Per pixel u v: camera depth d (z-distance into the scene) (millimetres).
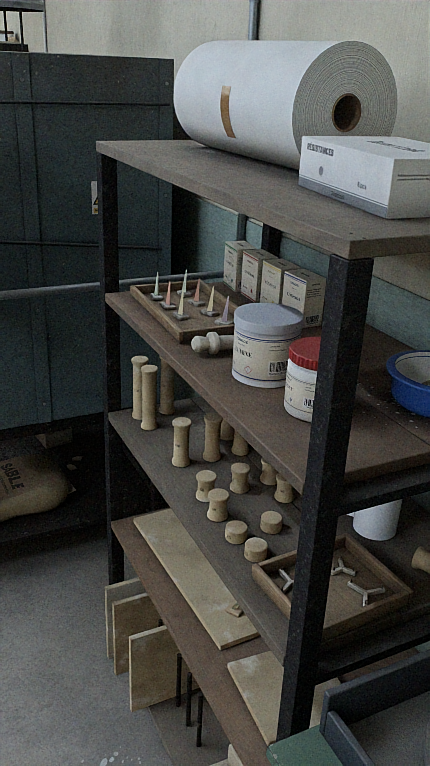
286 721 1040
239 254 1569
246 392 1124
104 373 1661
